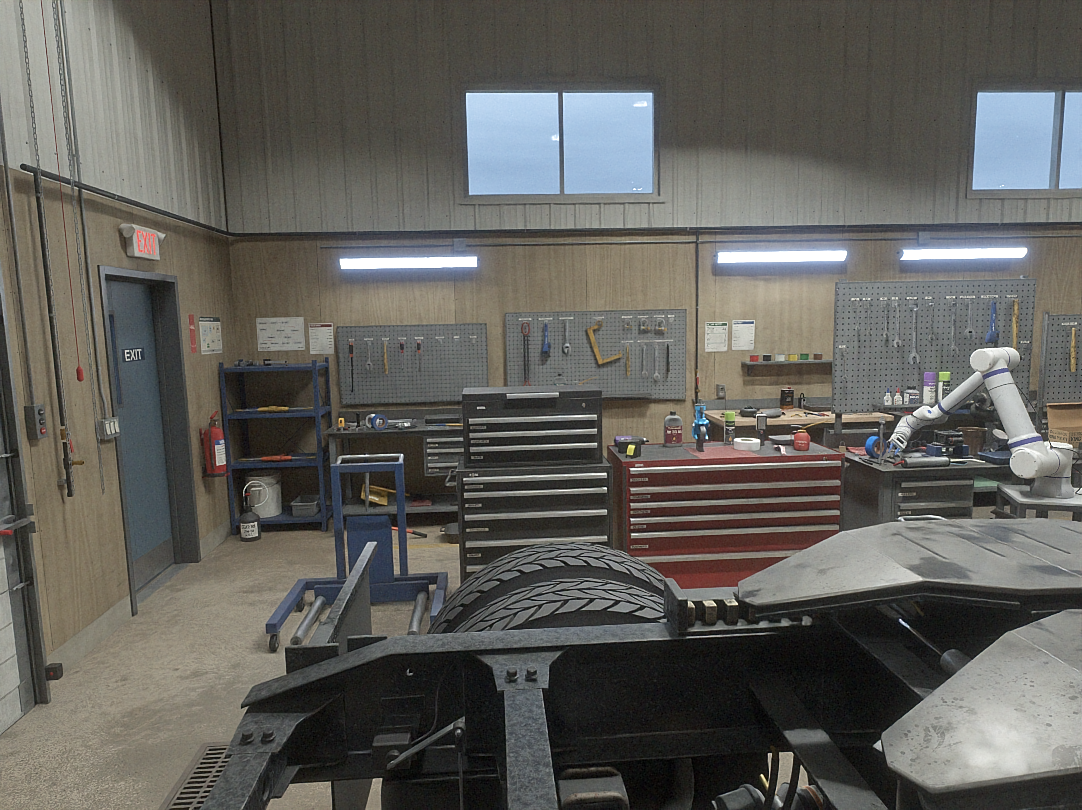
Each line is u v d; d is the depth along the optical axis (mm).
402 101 6041
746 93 6228
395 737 1429
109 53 4256
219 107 5945
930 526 1581
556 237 6255
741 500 3963
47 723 3146
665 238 6323
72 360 3757
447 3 5966
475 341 6279
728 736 1604
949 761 862
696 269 6331
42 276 3526
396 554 5330
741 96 6233
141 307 4830
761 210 6368
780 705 1506
